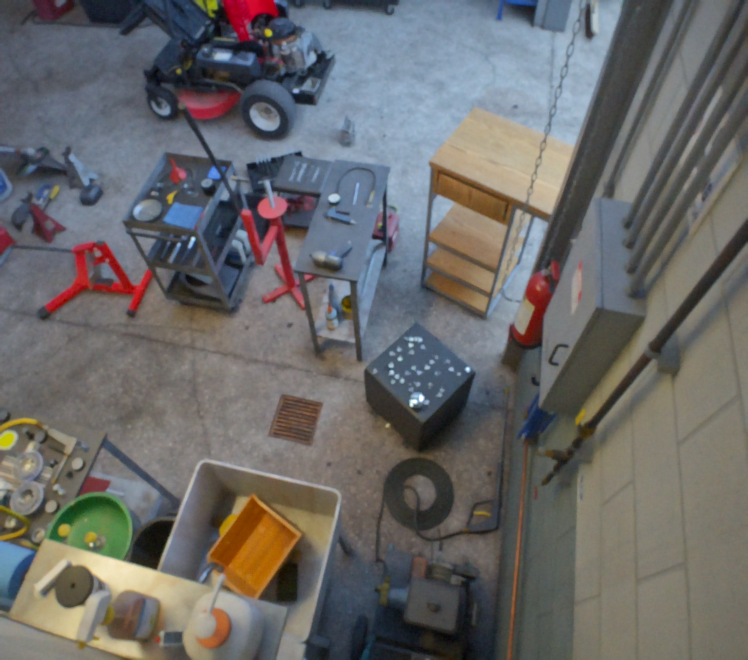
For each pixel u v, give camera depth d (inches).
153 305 133.02
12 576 46.08
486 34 194.93
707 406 33.93
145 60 191.08
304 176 133.48
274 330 128.43
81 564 46.53
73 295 134.34
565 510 62.74
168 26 136.92
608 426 52.74
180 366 123.73
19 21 210.56
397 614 91.09
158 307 132.67
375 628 90.01
